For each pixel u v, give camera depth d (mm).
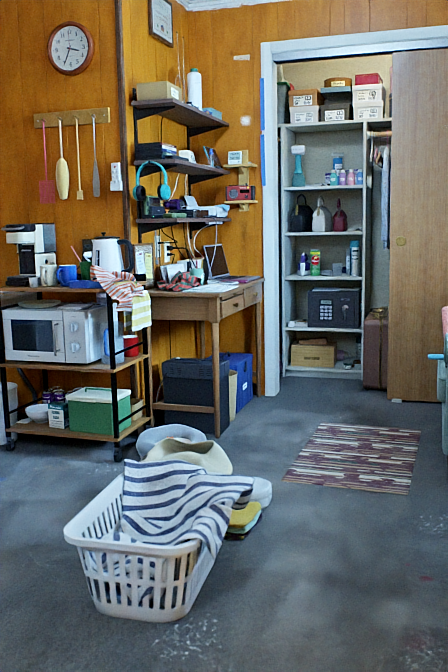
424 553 2140
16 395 3356
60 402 3195
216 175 3960
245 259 4061
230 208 4036
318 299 4522
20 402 3622
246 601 1893
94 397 3048
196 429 3441
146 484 2211
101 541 1730
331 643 1690
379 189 4630
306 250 4859
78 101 3221
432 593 1906
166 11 3563
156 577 1740
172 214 3242
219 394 3318
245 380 3930
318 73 4621
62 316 3013
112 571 1769
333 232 4393
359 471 2854
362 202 4680
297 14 3725
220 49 3890
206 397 3393
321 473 2842
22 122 3332
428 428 3430
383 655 1636
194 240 4050
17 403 3363
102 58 3146
